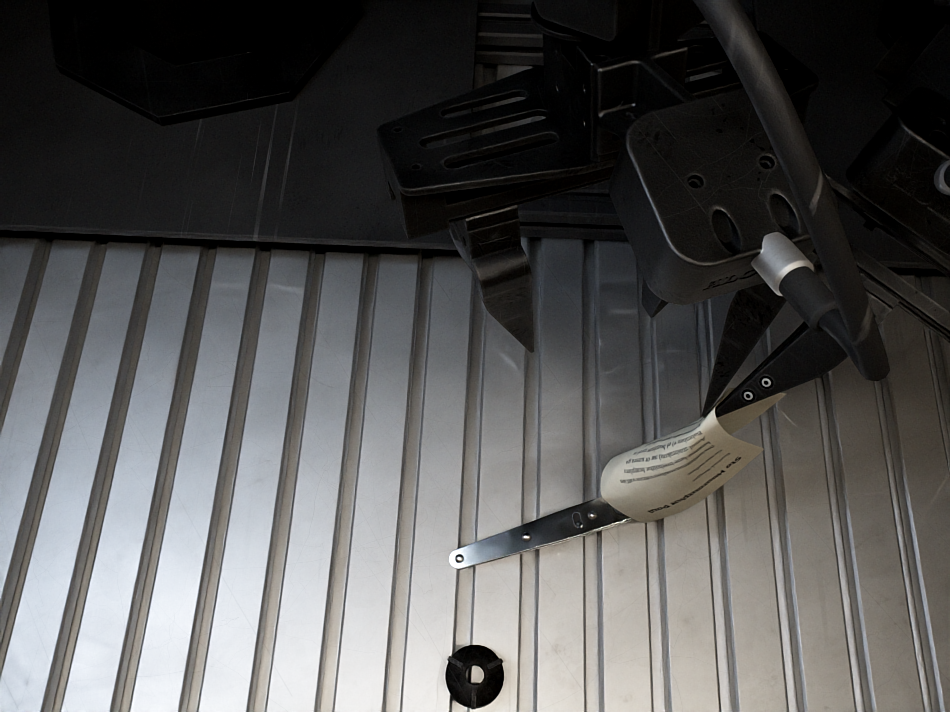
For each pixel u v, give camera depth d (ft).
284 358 1.898
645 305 1.352
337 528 1.762
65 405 1.895
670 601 1.701
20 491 1.780
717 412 1.393
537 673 1.648
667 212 0.773
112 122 1.993
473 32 2.103
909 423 1.847
